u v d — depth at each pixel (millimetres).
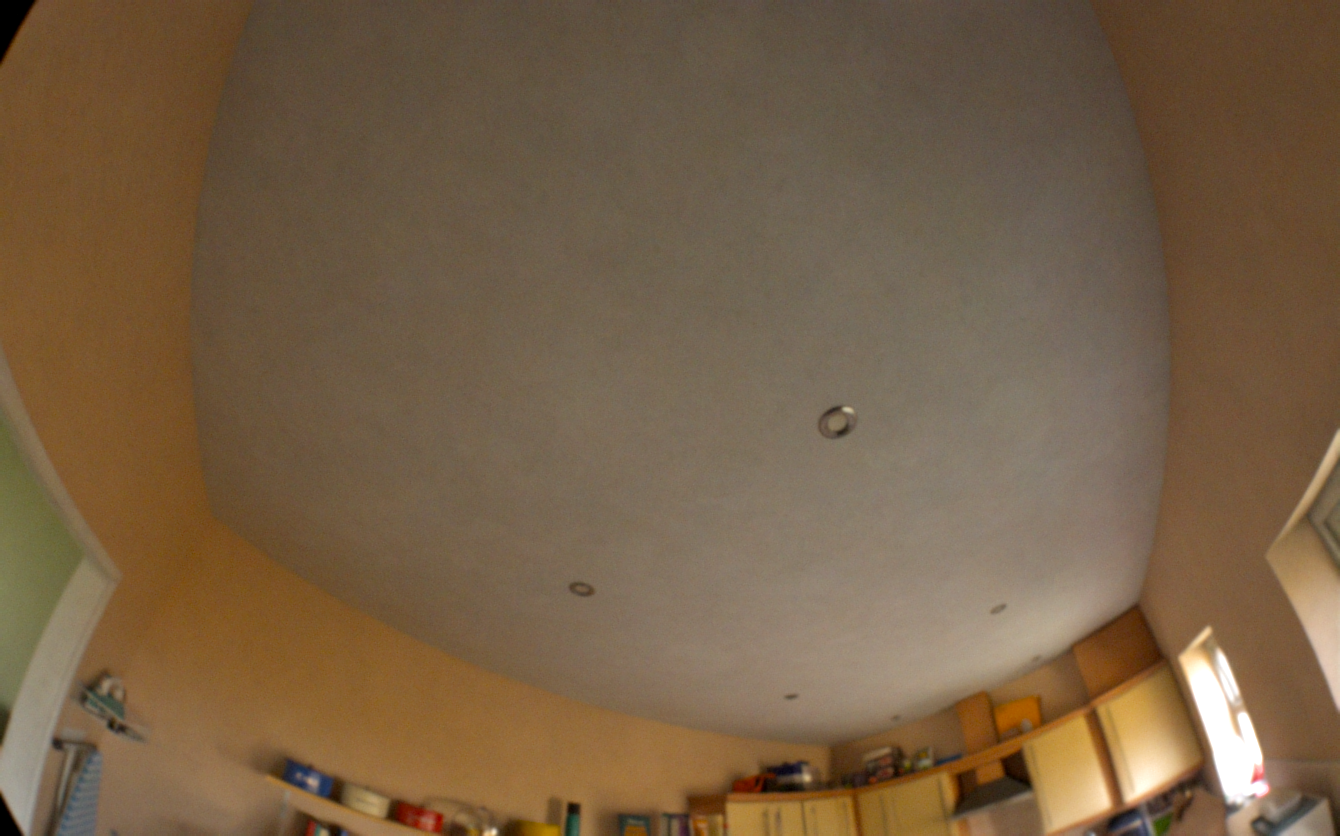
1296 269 215
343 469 973
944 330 741
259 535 1242
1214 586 822
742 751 2728
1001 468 987
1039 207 570
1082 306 683
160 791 444
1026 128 487
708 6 424
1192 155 337
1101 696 1778
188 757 625
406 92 462
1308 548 364
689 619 1434
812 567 1233
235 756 790
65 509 293
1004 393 832
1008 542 1221
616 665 1743
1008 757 2265
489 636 1602
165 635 790
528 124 522
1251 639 572
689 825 1755
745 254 663
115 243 291
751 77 490
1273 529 440
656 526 1093
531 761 1746
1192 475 834
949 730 2767
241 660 1025
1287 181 165
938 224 614
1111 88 400
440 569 1268
